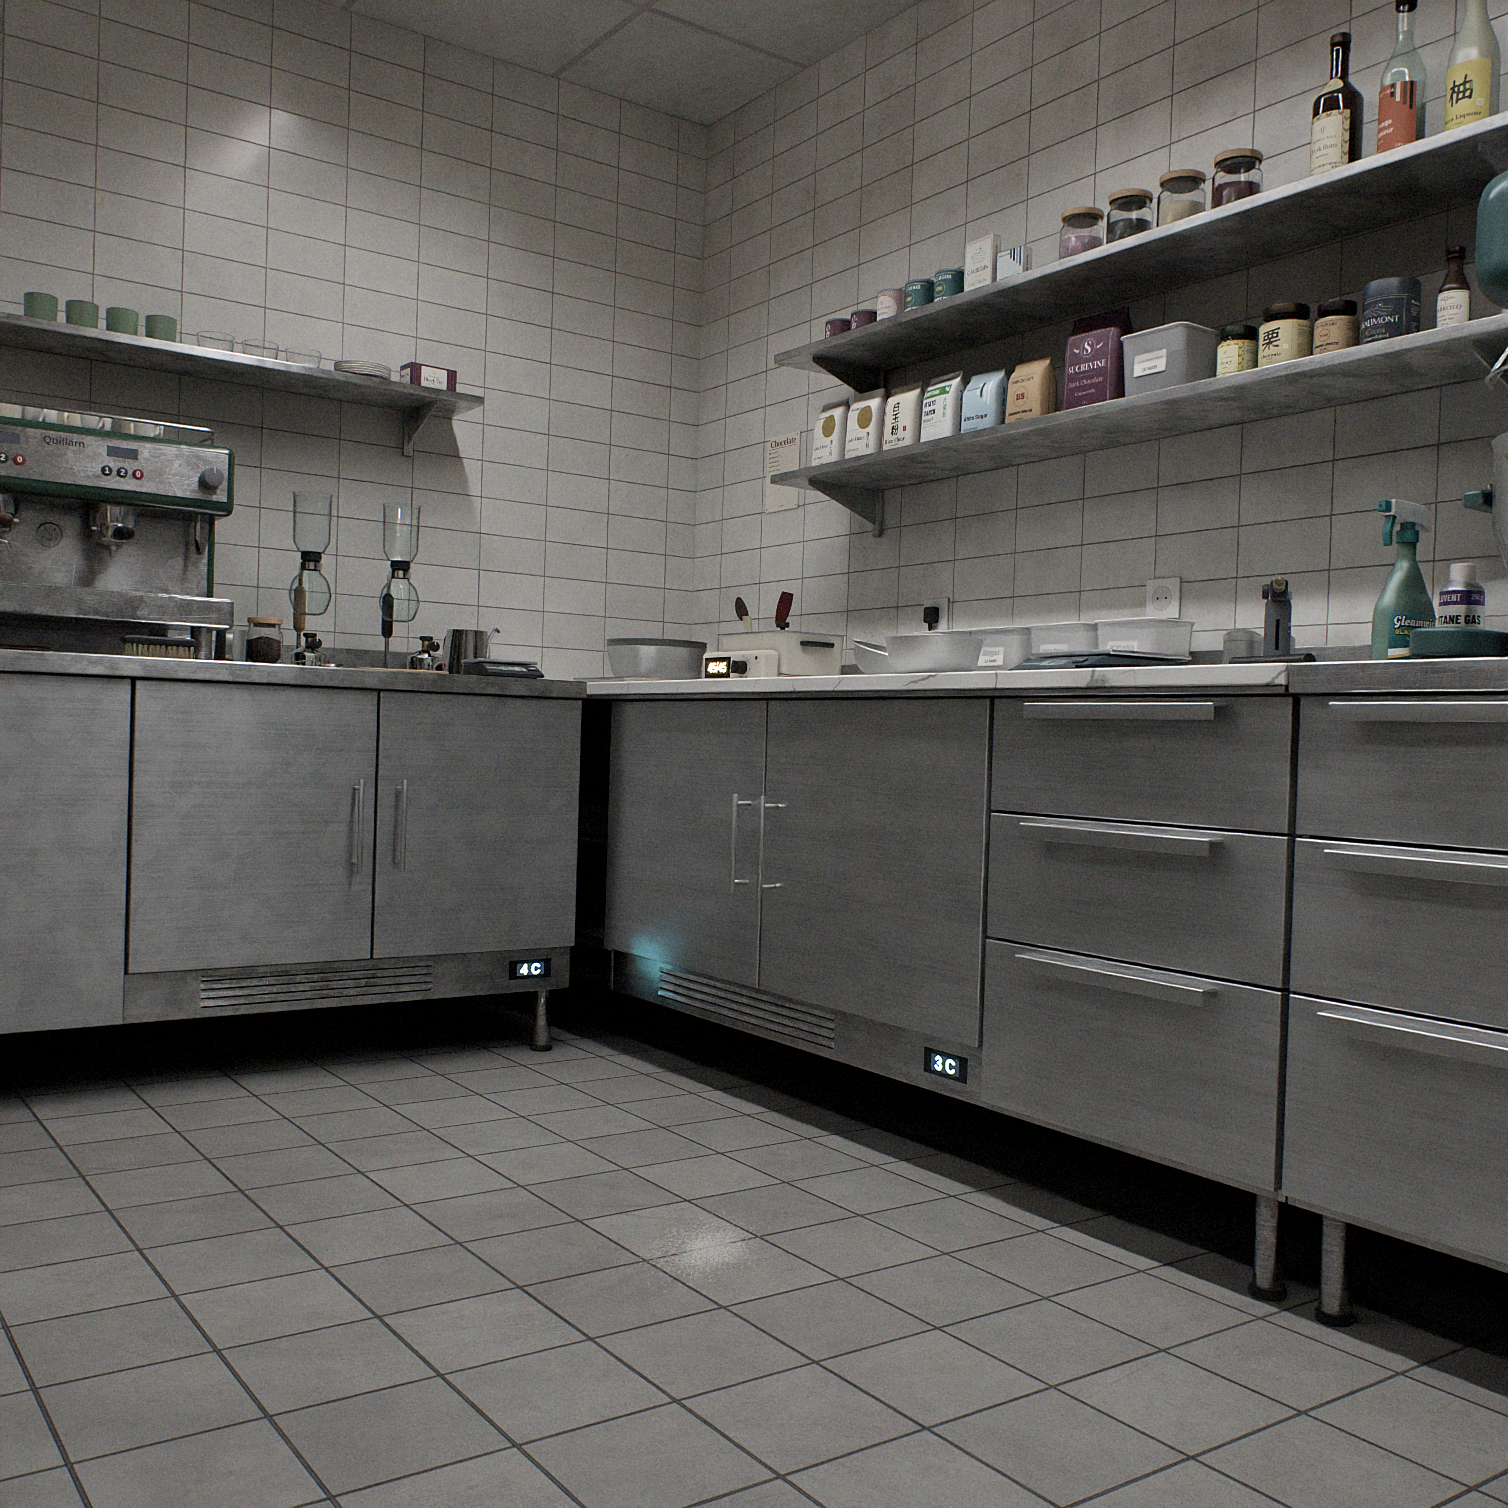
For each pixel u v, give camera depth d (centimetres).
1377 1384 176.3
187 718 292.6
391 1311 188.9
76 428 293.4
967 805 245.6
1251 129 282.5
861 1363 177.6
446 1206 231.3
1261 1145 198.5
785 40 384.3
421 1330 183.2
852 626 379.6
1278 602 239.2
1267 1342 187.9
